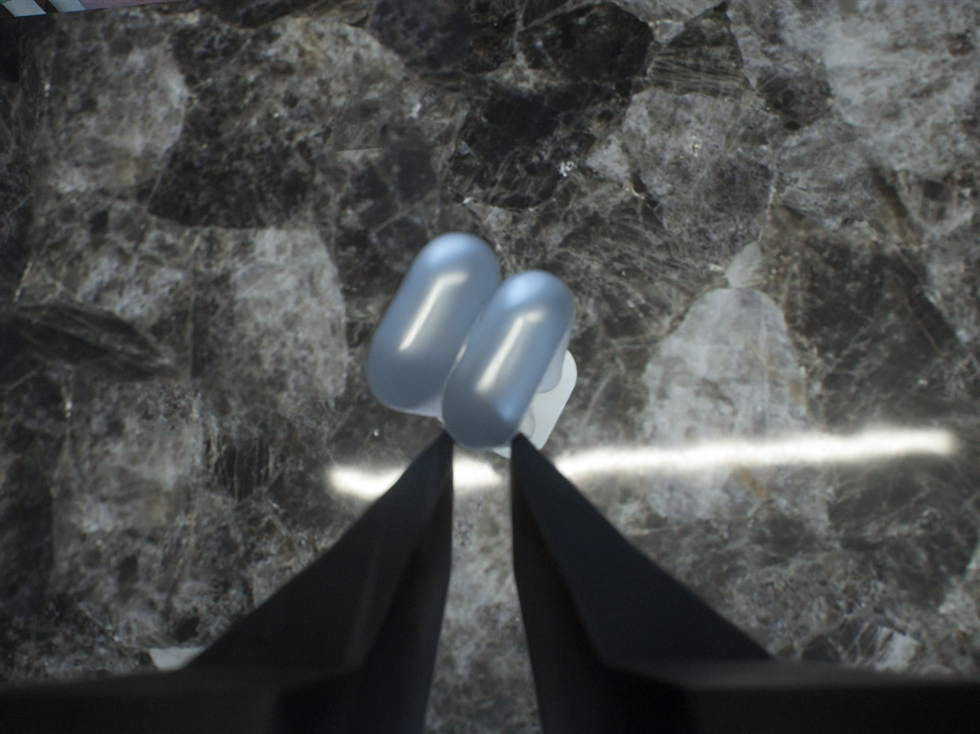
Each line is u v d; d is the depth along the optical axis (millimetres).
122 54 396
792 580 328
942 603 323
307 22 393
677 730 52
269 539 344
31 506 353
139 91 391
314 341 360
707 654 72
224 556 343
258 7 397
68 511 351
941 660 319
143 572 344
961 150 361
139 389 361
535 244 364
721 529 334
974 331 344
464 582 336
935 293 349
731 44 378
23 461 357
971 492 331
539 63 382
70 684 55
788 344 348
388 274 365
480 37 386
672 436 343
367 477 347
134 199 380
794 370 345
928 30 374
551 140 373
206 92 389
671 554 333
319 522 344
